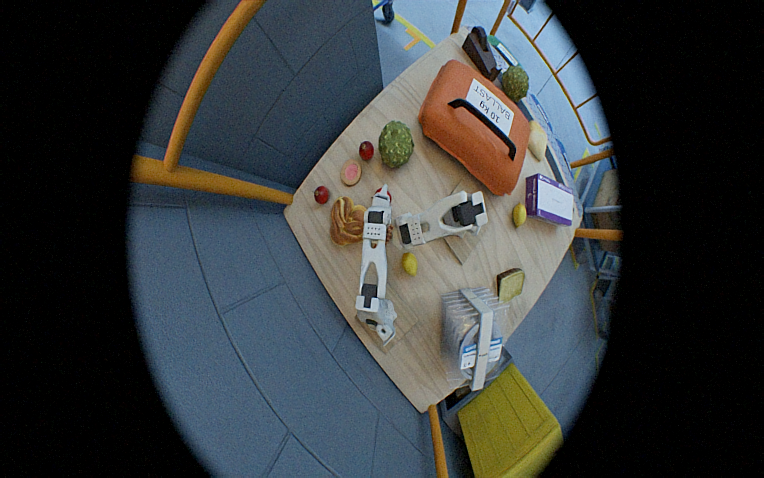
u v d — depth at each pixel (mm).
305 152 730
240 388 177
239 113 343
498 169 388
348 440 272
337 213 535
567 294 832
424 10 924
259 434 155
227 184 303
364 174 555
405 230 352
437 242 528
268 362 254
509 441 336
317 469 181
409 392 563
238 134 385
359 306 322
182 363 115
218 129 314
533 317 905
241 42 218
